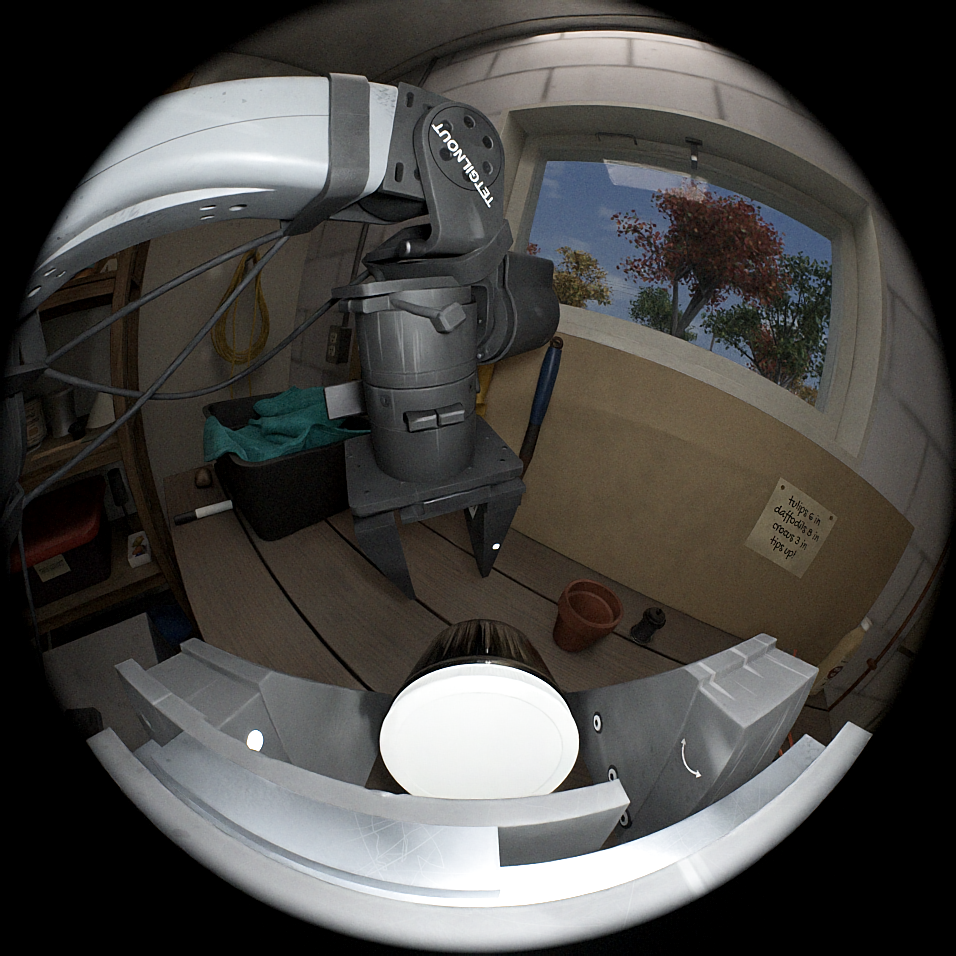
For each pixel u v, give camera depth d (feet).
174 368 0.286
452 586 1.423
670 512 1.404
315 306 2.885
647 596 1.565
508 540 1.879
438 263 0.377
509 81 1.032
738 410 1.091
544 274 0.548
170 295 1.645
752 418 1.051
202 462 2.764
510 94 1.102
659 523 1.450
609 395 1.472
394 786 0.513
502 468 0.571
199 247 1.654
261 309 2.505
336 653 0.923
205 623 0.758
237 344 2.675
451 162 0.244
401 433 0.476
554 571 1.679
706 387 1.169
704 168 0.922
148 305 1.452
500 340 0.528
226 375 2.707
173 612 2.030
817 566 0.853
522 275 0.498
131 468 1.247
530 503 1.882
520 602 1.409
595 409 1.532
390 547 0.587
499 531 0.692
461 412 0.460
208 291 2.039
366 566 1.398
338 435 1.419
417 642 1.079
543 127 1.328
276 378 3.354
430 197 0.264
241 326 2.617
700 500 1.295
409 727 0.244
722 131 0.538
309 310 2.973
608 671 1.057
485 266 0.389
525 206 1.747
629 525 1.553
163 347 1.834
